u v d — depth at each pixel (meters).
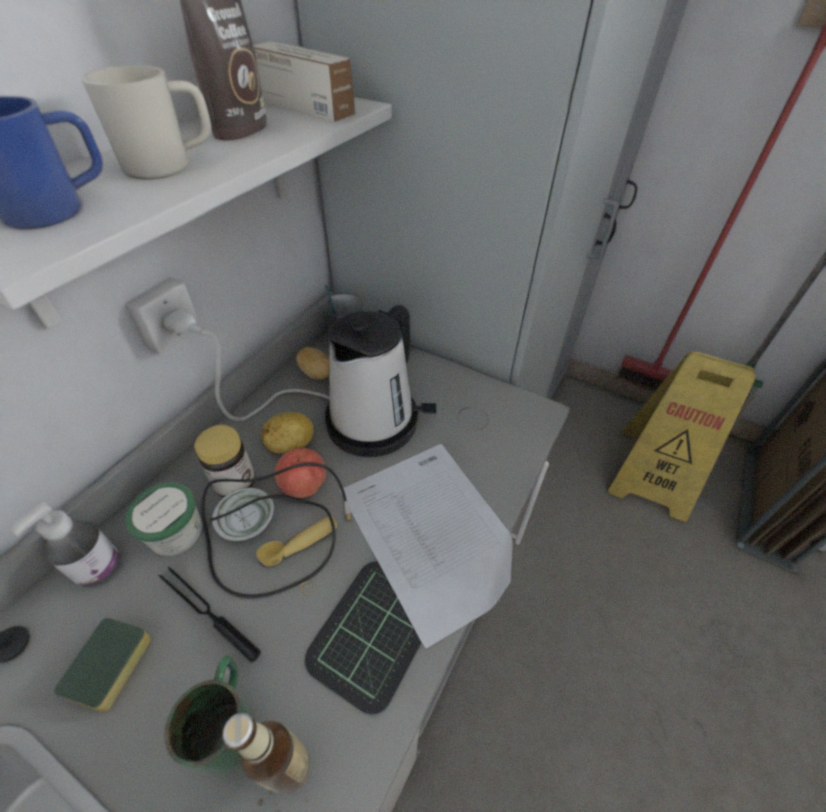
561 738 1.347
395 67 0.737
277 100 0.729
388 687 0.624
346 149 0.872
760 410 2.002
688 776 1.294
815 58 1.249
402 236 0.932
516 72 0.660
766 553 1.728
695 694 1.428
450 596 0.708
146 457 0.804
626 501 1.882
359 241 0.995
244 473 0.795
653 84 1.347
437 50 0.693
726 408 1.577
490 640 1.521
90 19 0.539
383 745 0.584
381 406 0.817
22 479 0.665
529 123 0.692
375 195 0.903
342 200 0.950
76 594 0.701
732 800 1.261
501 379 1.038
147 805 0.541
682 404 1.630
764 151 1.415
